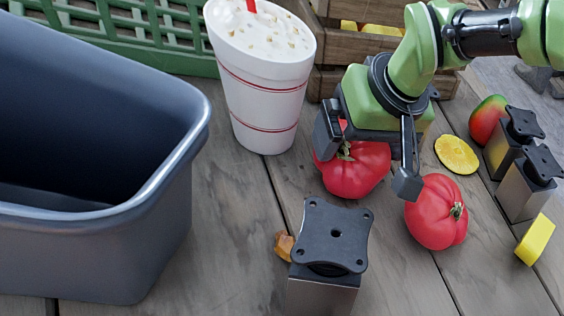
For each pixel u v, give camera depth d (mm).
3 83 293
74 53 289
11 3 431
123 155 329
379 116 382
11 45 282
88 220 237
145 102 305
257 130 436
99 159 330
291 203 448
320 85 539
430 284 474
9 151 324
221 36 361
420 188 374
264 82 390
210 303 354
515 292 534
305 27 429
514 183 585
